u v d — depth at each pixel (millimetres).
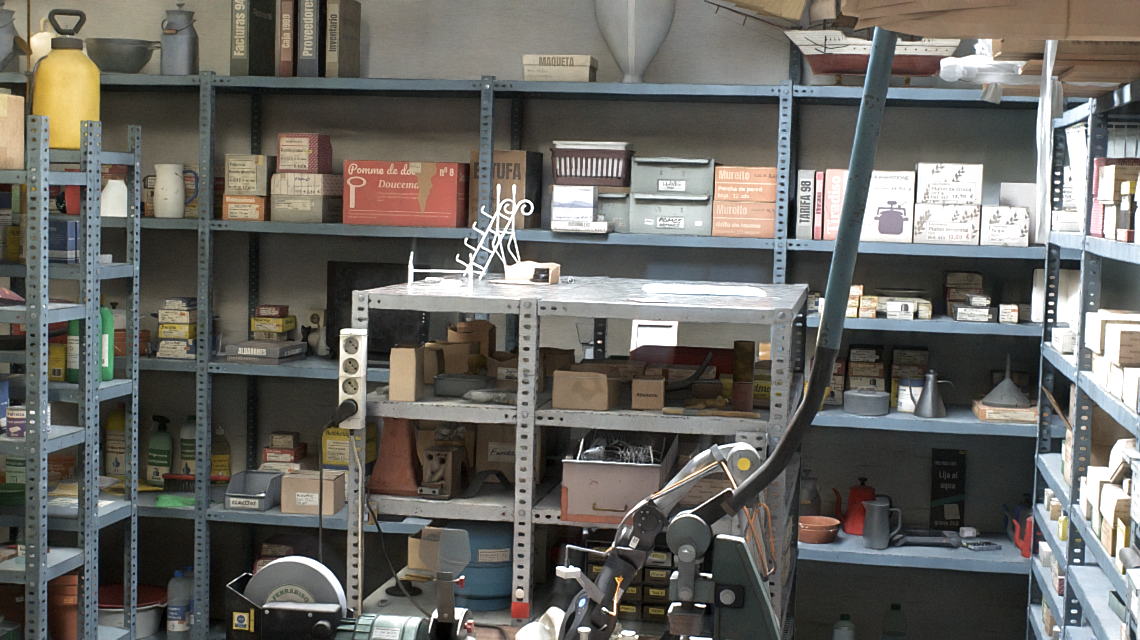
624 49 5682
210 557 6486
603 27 5687
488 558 3923
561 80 5635
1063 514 4506
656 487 3641
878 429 6007
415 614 3917
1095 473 3688
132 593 4920
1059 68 3257
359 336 3813
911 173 5439
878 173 5457
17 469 6114
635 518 3392
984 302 5451
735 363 3829
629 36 5643
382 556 6364
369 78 5711
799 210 5518
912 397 5569
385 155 6253
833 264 2953
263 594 3228
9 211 4852
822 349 2960
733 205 5549
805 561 6086
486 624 3820
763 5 5606
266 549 6042
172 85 6355
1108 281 5535
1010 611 5971
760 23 5980
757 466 3371
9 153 4484
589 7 6082
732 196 5547
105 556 6562
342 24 5825
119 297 6477
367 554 6374
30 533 4345
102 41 5934
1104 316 3753
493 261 6210
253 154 6319
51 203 6266
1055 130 4818
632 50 5667
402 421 3954
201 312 6022
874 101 2914
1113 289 5534
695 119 6044
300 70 5806
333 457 6124
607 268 6137
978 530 5841
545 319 6191
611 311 3757
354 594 3906
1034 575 4916
